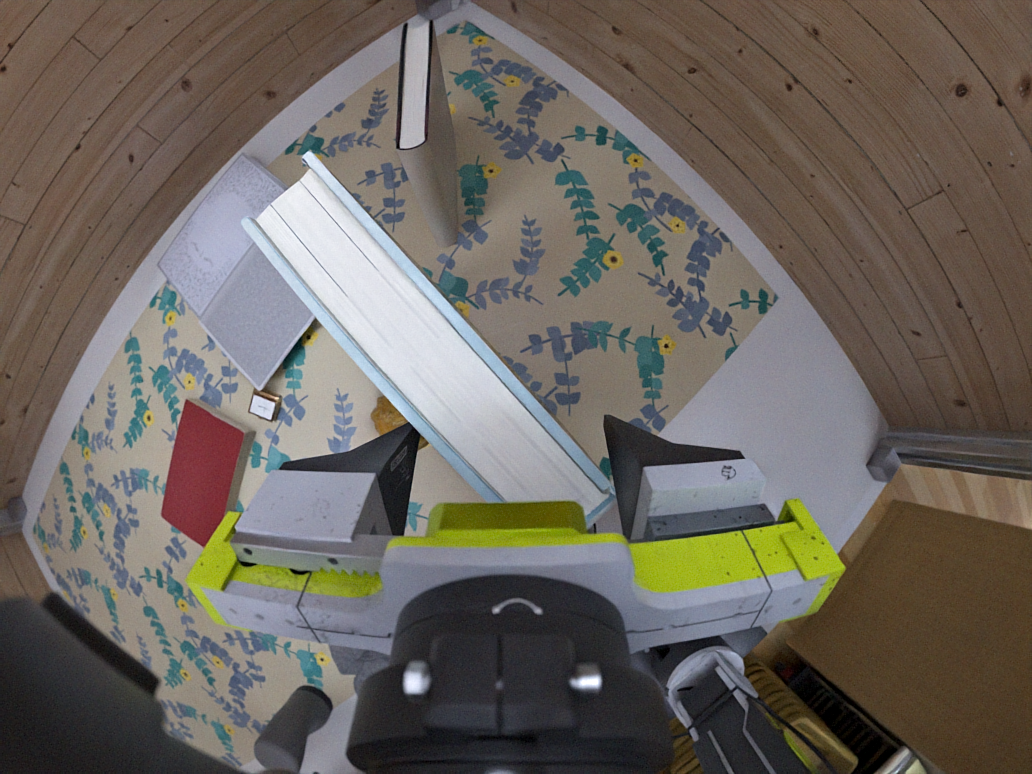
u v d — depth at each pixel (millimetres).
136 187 390
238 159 471
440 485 489
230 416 487
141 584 473
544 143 506
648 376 498
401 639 80
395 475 147
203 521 455
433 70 300
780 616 99
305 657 477
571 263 501
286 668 475
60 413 481
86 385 484
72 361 469
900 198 274
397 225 499
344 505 114
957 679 596
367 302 172
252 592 96
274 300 465
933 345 343
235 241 467
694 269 504
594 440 495
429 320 172
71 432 480
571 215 503
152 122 339
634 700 60
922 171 232
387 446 153
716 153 453
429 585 87
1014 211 164
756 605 95
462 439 173
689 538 113
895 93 202
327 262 173
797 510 115
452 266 498
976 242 220
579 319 499
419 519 488
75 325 436
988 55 103
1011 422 269
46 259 320
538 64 514
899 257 322
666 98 440
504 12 497
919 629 863
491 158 504
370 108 504
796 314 508
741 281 505
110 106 269
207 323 462
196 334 489
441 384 172
